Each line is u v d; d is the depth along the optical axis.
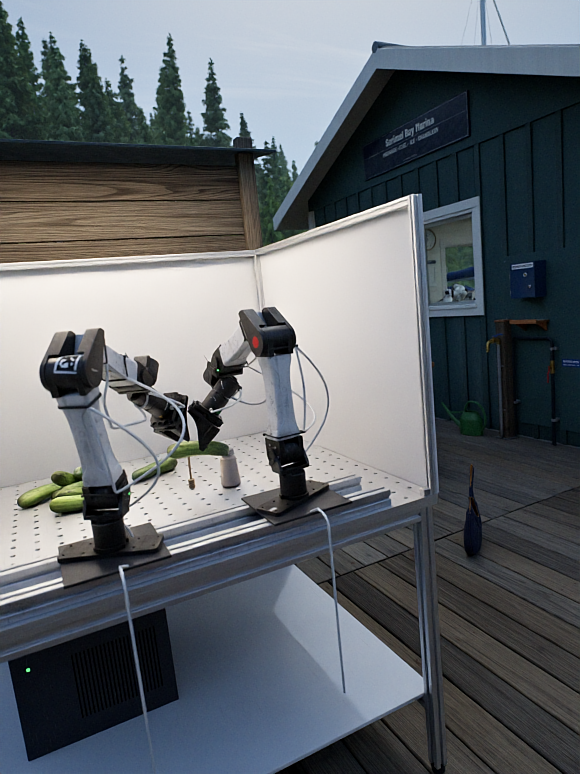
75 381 0.941
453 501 3.248
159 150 2.040
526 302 4.202
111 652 1.395
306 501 1.221
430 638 1.365
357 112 5.515
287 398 1.203
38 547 1.233
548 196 3.910
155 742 1.351
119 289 1.839
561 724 1.555
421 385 1.272
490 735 1.542
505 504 3.127
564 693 1.669
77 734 1.377
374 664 1.553
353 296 1.506
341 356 1.616
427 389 1.272
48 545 1.238
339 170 6.161
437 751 1.418
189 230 2.139
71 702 1.362
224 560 1.075
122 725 1.419
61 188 1.915
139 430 1.918
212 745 1.323
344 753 1.533
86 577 0.964
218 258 1.984
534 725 1.561
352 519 1.209
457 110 4.477
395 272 1.321
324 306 1.659
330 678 1.515
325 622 1.780
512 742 1.511
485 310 4.590
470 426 4.598
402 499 1.295
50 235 1.913
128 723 1.424
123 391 1.241
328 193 6.441
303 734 1.328
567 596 2.172
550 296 4.006
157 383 1.930
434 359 5.278
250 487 1.494
